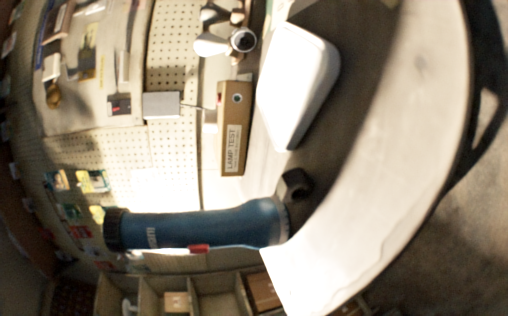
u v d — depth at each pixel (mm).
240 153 306
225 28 406
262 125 233
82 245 552
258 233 155
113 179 491
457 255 267
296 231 153
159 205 598
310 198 133
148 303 697
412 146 53
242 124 283
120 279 728
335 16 81
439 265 353
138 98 400
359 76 78
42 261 299
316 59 96
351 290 79
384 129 68
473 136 252
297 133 134
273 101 167
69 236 504
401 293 518
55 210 422
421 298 373
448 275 274
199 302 957
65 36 185
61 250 511
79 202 468
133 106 404
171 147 517
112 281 722
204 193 651
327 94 105
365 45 67
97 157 437
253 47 246
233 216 162
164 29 343
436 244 412
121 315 637
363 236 80
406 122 55
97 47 274
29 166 286
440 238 398
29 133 247
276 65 154
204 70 454
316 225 124
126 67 331
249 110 275
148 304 691
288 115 140
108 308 540
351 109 88
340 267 94
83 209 487
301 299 134
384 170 69
